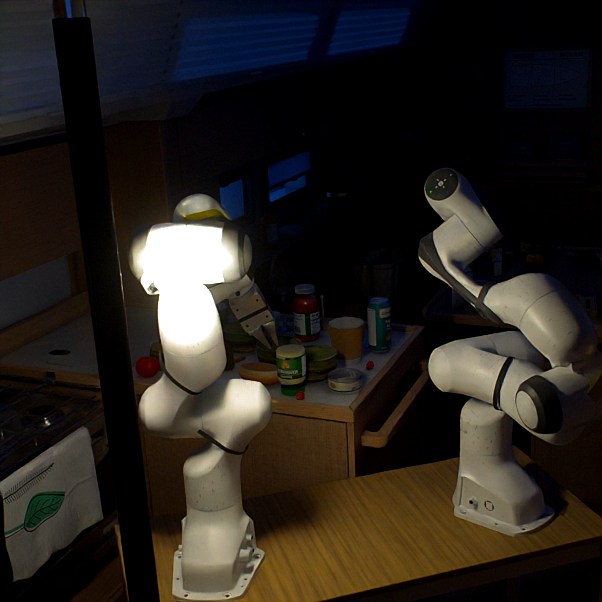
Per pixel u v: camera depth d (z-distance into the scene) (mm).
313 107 3886
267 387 2307
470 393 1803
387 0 3789
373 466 2280
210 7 2565
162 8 2345
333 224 4185
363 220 4452
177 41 2499
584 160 4451
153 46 2388
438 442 3919
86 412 2333
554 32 4325
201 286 1535
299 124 3762
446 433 3998
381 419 2313
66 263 3035
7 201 2498
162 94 2577
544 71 4393
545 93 4423
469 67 4525
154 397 1667
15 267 2548
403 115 4746
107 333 1010
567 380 1512
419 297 4324
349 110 4292
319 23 3275
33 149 2581
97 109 945
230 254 1515
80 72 923
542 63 4386
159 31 2386
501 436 1870
